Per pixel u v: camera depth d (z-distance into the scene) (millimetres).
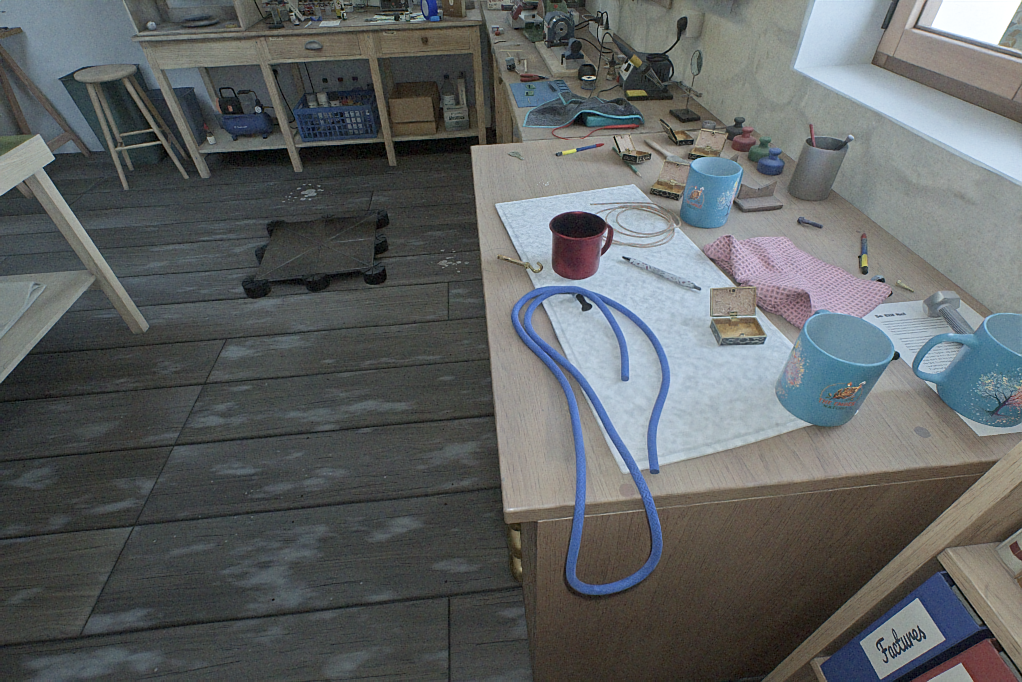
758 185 1017
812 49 1134
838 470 534
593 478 535
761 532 600
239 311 2155
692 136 1257
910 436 564
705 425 578
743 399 606
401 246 2520
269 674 1141
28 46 3162
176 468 1564
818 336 587
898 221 899
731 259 802
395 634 1196
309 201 2922
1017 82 839
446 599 1253
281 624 1219
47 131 3495
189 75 3355
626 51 1560
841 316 565
